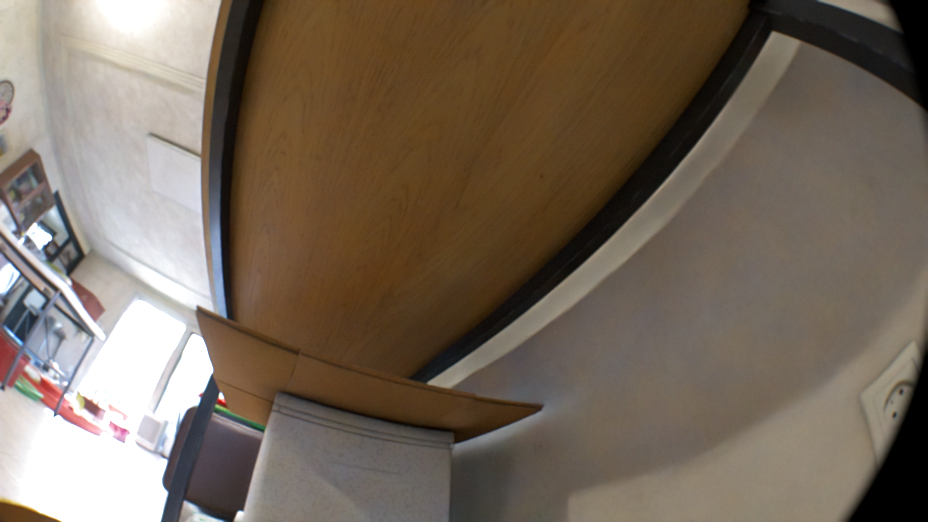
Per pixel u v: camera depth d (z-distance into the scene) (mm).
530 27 246
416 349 643
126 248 3159
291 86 301
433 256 452
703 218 277
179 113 1898
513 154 338
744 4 159
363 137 339
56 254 2505
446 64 280
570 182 353
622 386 301
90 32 1299
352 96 307
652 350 285
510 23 246
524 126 315
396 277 488
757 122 212
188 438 494
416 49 272
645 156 316
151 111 1871
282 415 332
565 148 325
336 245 453
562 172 346
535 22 242
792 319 133
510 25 248
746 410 142
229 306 586
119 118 1890
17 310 1632
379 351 664
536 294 445
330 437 339
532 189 365
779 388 119
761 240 192
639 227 380
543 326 499
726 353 193
